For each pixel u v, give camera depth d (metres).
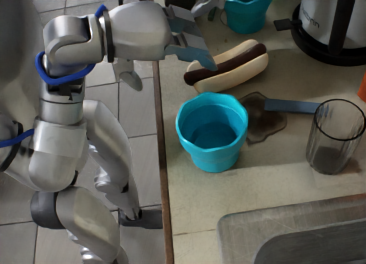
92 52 0.465
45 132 0.504
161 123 0.640
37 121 0.513
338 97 0.628
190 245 0.524
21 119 0.625
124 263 1.160
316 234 0.531
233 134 0.594
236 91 0.659
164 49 0.482
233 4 0.669
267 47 0.707
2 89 0.561
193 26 0.548
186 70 0.698
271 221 0.527
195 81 0.628
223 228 0.528
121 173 1.126
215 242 0.523
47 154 0.517
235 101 0.546
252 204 0.546
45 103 0.502
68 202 0.802
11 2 0.566
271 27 0.734
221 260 0.506
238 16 0.692
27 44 0.592
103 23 0.472
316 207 0.528
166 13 0.536
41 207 0.803
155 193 1.578
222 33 0.740
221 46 0.721
